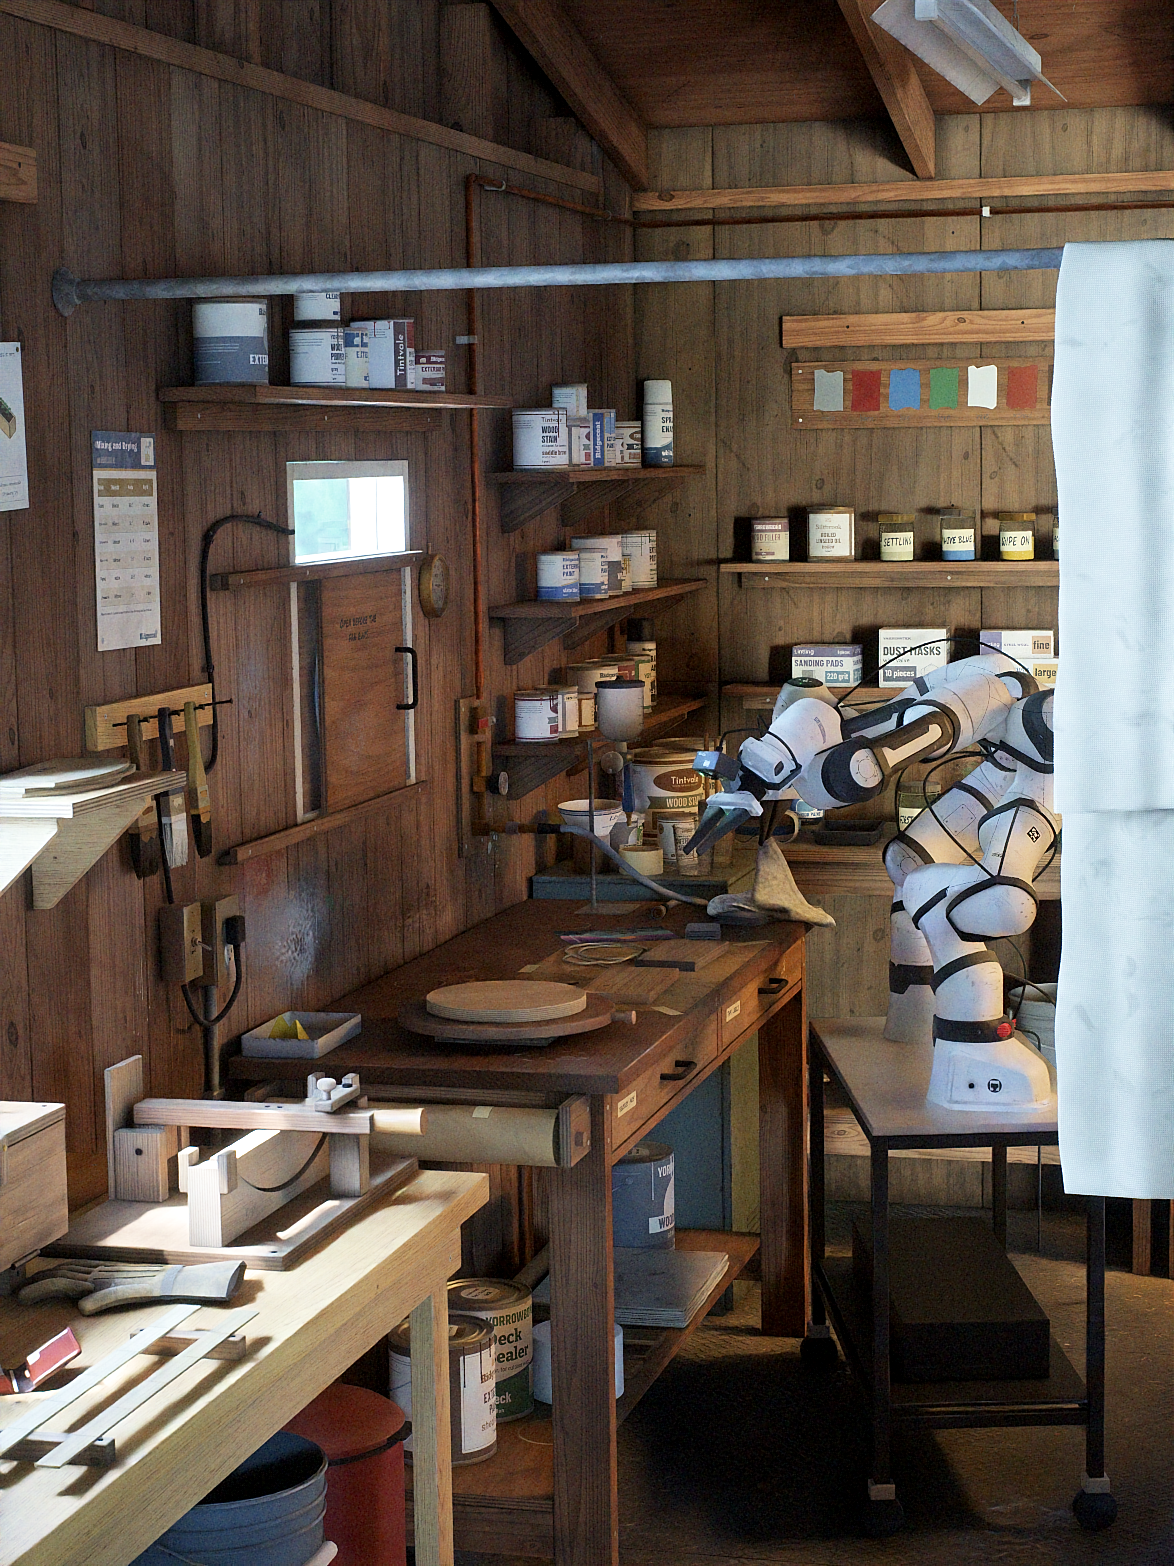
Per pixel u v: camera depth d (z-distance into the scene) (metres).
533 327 5.977
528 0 5.775
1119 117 6.434
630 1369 4.966
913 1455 5.139
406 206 5.198
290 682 4.678
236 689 4.459
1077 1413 4.742
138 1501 2.757
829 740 4.785
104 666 3.999
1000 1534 4.760
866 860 6.261
